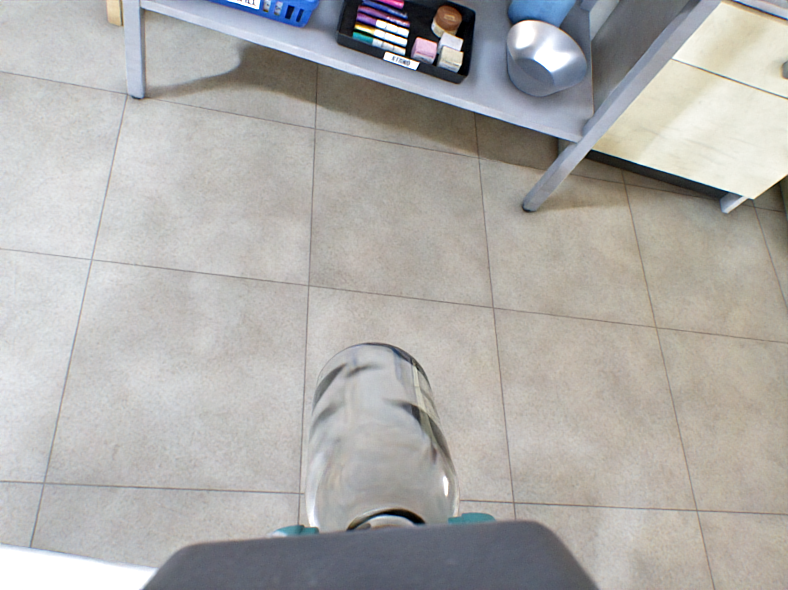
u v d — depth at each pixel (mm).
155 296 1378
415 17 1532
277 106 1694
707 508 1518
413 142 1769
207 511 1222
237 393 1335
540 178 1691
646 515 1467
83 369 1273
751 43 1458
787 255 1978
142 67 1497
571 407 1538
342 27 1451
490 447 1436
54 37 1597
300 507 1271
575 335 1633
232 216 1514
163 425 1268
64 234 1383
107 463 1211
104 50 1621
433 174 1738
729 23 1422
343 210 1607
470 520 152
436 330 1529
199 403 1305
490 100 1483
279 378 1373
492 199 1757
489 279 1637
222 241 1478
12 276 1314
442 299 1572
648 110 1657
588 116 1550
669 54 1288
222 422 1301
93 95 1555
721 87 1569
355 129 1733
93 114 1532
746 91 1570
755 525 1533
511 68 1488
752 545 1508
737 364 1735
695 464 1562
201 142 1580
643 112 1664
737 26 1426
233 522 1226
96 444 1220
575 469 1469
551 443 1482
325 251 1541
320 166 1647
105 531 1162
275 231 1528
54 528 1142
